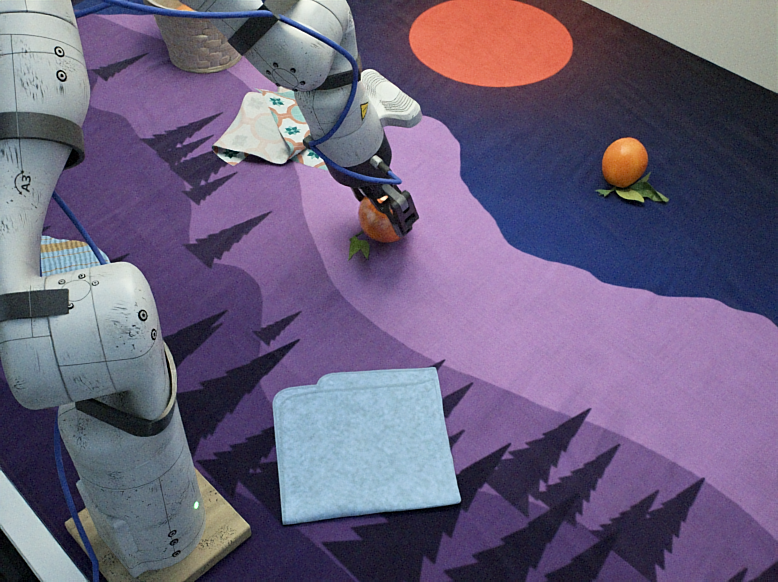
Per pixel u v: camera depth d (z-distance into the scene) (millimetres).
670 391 989
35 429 941
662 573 845
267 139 1238
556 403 976
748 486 910
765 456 935
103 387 619
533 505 891
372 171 978
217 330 1037
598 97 1362
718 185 1228
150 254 1118
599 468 921
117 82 1366
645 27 1489
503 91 1368
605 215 1182
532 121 1318
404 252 1129
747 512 890
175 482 748
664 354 1025
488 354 1020
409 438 931
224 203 1185
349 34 853
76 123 654
